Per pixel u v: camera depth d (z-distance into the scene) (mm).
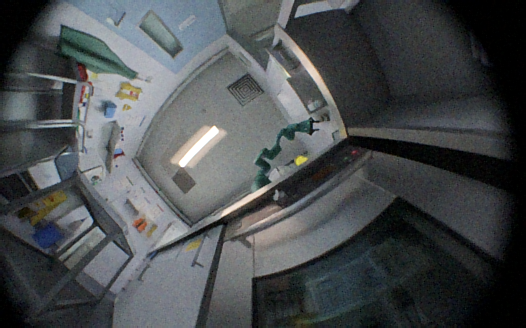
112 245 775
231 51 1083
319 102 463
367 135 197
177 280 261
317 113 849
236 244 287
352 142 290
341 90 214
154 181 2241
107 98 443
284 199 302
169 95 1337
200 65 1146
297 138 1858
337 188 210
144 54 403
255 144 1950
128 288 380
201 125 1794
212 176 2240
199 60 1024
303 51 170
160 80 905
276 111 1671
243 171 2180
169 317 121
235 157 2063
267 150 909
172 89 1259
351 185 183
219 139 1918
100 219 465
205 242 398
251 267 193
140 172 1943
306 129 644
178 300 174
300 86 570
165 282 276
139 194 1736
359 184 167
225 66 1284
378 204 108
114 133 842
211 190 2385
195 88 1460
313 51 164
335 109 257
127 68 378
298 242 181
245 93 1543
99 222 516
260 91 1509
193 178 2267
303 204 187
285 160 2058
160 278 319
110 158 1015
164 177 2277
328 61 172
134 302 203
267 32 998
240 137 1900
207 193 2423
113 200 1059
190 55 774
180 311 137
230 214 437
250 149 1992
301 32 132
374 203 116
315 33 124
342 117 257
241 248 262
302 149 1943
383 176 125
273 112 1683
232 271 207
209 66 1265
